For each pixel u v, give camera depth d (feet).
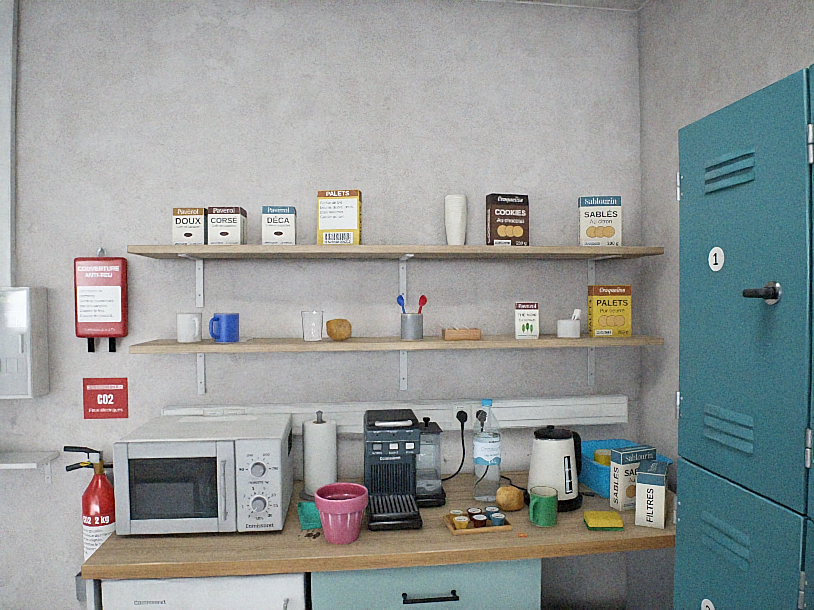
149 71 6.291
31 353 5.884
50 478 6.243
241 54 6.401
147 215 6.322
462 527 5.042
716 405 2.959
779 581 2.484
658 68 6.492
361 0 6.540
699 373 3.107
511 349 6.819
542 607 6.930
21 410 6.205
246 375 6.479
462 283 6.737
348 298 6.592
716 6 5.409
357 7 6.537
